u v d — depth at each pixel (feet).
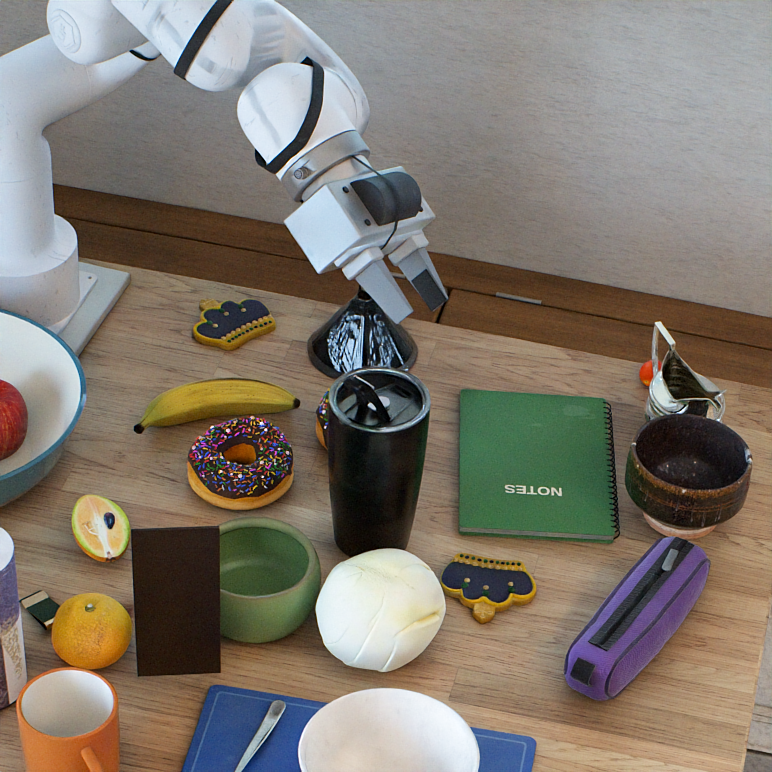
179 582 6.000
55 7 6.170
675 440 6.965
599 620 6.362
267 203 9.533
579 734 6.259
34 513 6.677
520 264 9.520
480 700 6.313
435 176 9.278
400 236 6.017
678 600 6.472
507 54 8.797
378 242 5.914
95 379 7.158
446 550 6.744
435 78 8.937
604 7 8.566
